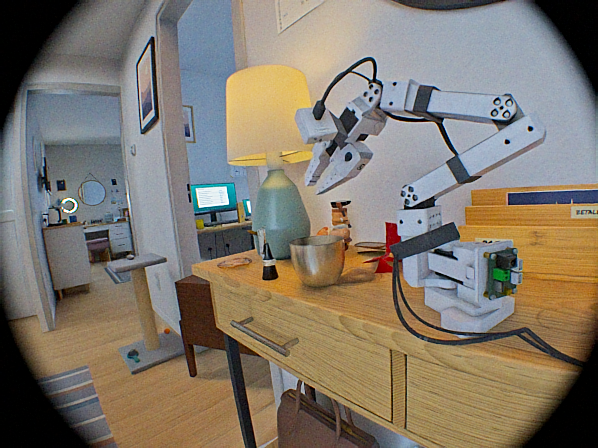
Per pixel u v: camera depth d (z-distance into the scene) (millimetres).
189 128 2920
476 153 235
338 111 661
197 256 1681
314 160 393
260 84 521
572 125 349
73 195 5071
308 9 673
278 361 471
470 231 386
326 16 643
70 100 3056
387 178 592
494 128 432
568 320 218
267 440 982
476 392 234
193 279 1385
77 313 2428
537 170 395
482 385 229
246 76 526
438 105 253
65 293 3110
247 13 869
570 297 261
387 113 310
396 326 265
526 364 178
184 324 1383
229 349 639
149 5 1631
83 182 5196
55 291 3015
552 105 364
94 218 5348
